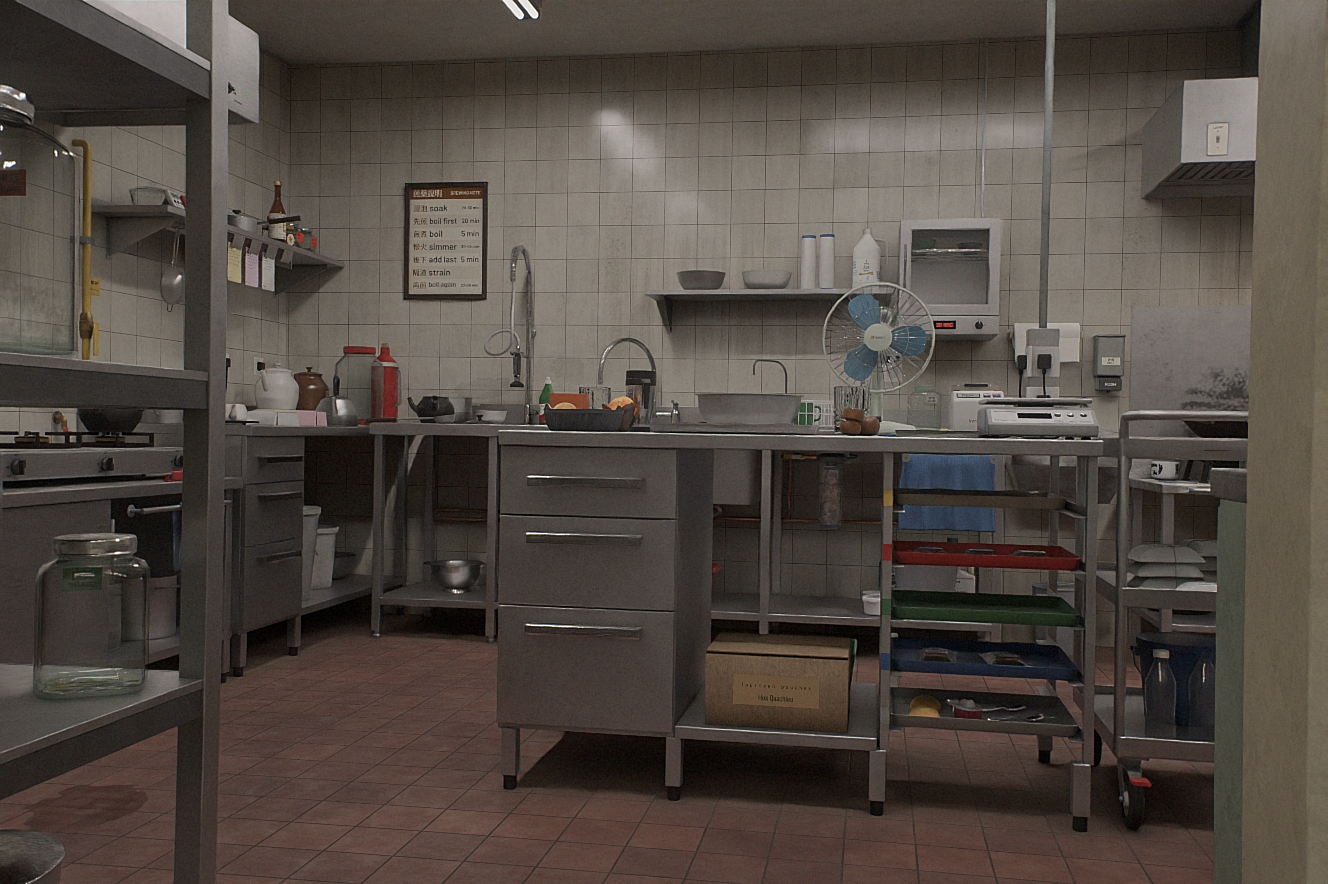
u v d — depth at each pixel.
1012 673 2.718
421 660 4.450
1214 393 4.932
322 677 4.128
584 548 2.826
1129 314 4.992
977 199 5.095
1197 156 4.323
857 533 5.189
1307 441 0.703
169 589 3.875
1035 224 5.055
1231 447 2.633
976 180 5.095
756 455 4.701
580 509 2.827
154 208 4.211
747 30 5.016
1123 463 2.673
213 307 1.538
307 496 5.630
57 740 1.270
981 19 4.852
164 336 4.698
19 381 1.205
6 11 1.227
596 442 2.801
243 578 4.099
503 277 5.459
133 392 1.384
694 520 3.068
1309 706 0.696
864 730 2.795
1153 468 4.801
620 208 5.363
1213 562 2.952
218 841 2.503
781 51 5.235
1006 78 5.072
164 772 2.992
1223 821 1.361
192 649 1.539
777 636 3.021
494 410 5.452
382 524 4.918
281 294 5.598
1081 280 5.024
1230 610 1.342
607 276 5.375
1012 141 5.069
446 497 5.512
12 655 3.022
